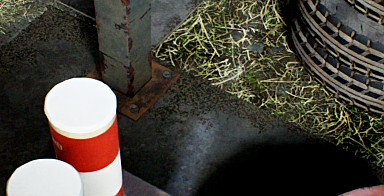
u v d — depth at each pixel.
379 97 1.936
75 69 2.070
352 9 1.822
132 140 1.957
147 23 1.845
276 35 2.155
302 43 2.021
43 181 0.663
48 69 2.068
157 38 2.132
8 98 2.015
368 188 1.411
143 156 1.933
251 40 2.143
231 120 1.996
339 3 1.832
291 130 1.984
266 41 2.142
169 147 1.948
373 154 1.958
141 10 1.783
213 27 2.164
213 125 1.986
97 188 0.790
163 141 1.957
